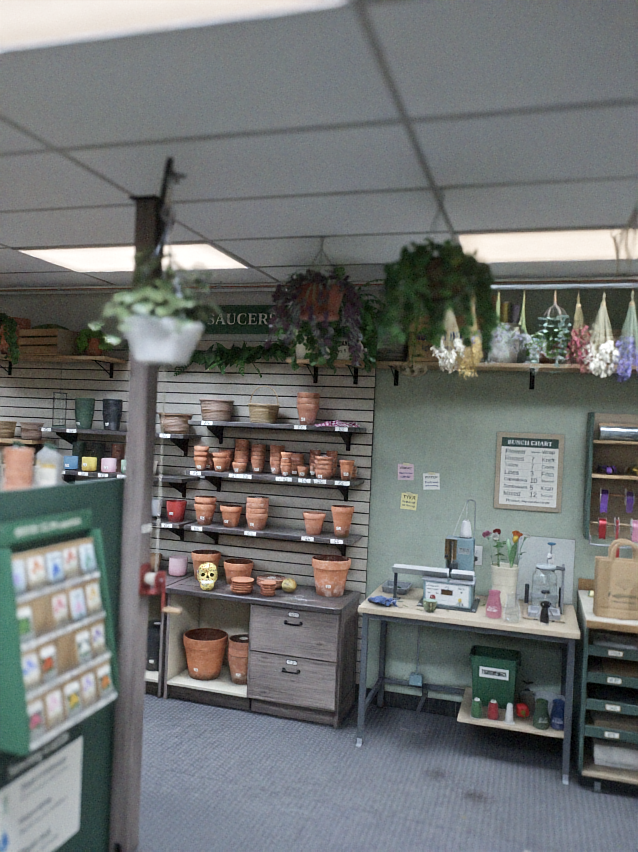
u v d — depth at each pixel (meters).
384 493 4.735
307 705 4.363
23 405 5.560
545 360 4.283
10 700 2.263
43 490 2.509
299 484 4.889
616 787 3.715
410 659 4.679
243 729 4.270
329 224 3.257
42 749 2.560
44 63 1.868
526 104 1.980
